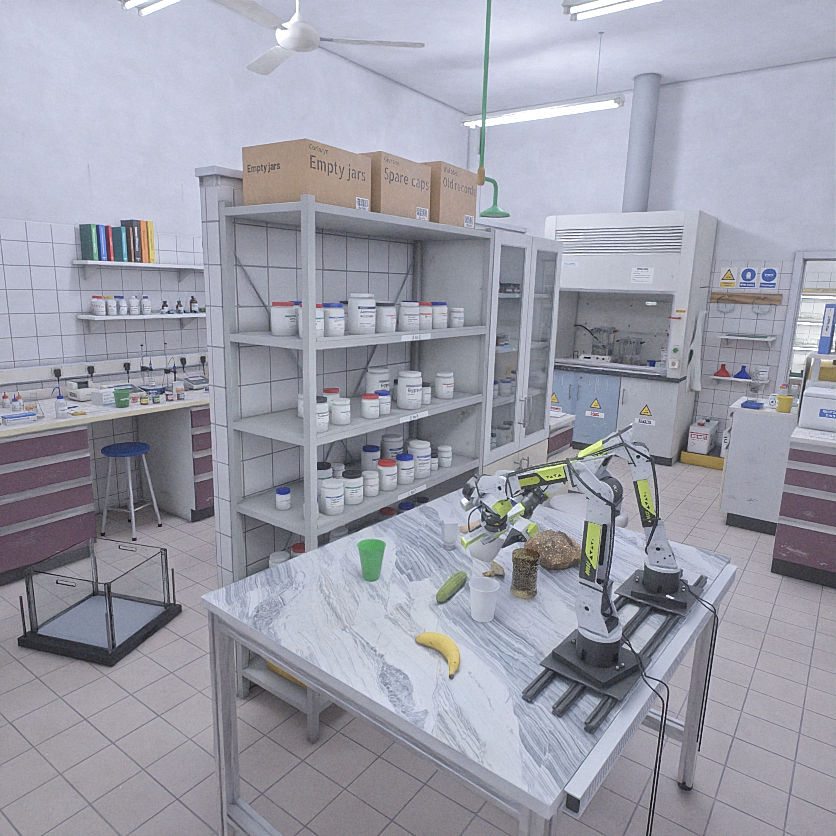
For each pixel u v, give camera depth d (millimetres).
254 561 2529
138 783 2107
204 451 4320
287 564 1850
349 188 2138
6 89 3653
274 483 2555
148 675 2680
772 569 3832
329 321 2178
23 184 3797
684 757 2125
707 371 6448
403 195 2378
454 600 1665
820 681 2767
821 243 5706
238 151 5007
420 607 1624
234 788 1772
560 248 3460
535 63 5788
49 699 2511
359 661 1385
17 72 3686
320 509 2337
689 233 5594
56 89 3868
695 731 2086
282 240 2403
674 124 6279
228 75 4833
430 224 2431
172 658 2804
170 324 4732
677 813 2046
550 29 5019
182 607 3241
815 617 3316
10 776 2122
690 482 5609
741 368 6150
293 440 2108
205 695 2563
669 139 6328
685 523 4612
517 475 1435
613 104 5121
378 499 2463
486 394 3013
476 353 3008
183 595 3364
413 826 1969
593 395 6382
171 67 4450
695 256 5649
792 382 9096
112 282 4323
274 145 2012
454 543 1984
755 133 5878
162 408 3954
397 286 3029
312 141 1961
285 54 3587
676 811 2054
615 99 5041
